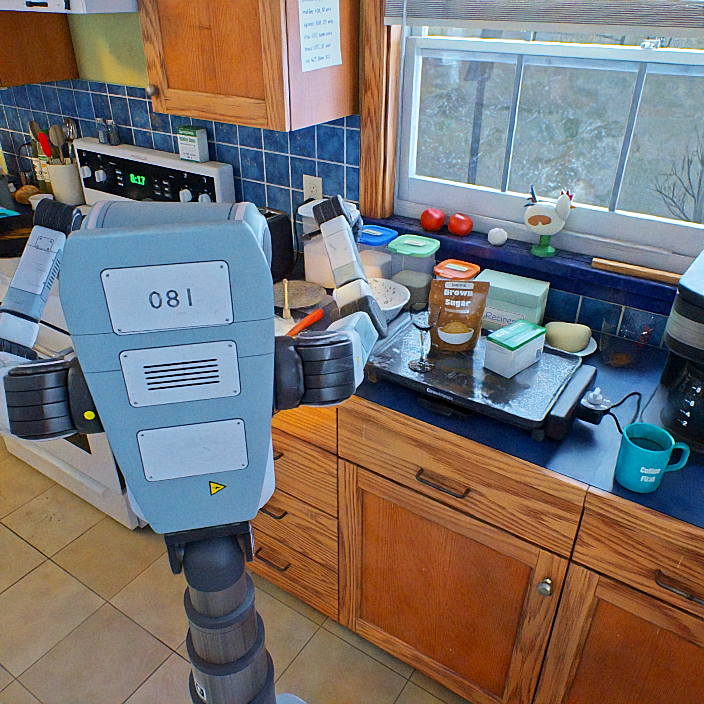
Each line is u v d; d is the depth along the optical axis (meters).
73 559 2.111
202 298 0.757
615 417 1.223
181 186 2.133
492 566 1.352
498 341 1.285
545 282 1.571
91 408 0.843
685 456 1.092
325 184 1.895
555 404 1.206
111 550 2.145
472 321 1.363
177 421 0.849
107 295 0.729
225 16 1.476
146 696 1.708
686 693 1.201
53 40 2.211
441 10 1.464
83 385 0.840
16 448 2.448
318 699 1.703
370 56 1.627
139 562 2.101
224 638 1.066
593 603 1.229
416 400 1.340
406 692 1.721
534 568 1.277
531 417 1.184
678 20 1.208
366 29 1.602
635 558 1.125
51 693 1.713
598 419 1.213
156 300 0.746
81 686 1.731
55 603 1.961
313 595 1.797
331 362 0.907
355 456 1.437
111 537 2.195
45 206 1.223
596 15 1.281
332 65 1.581
